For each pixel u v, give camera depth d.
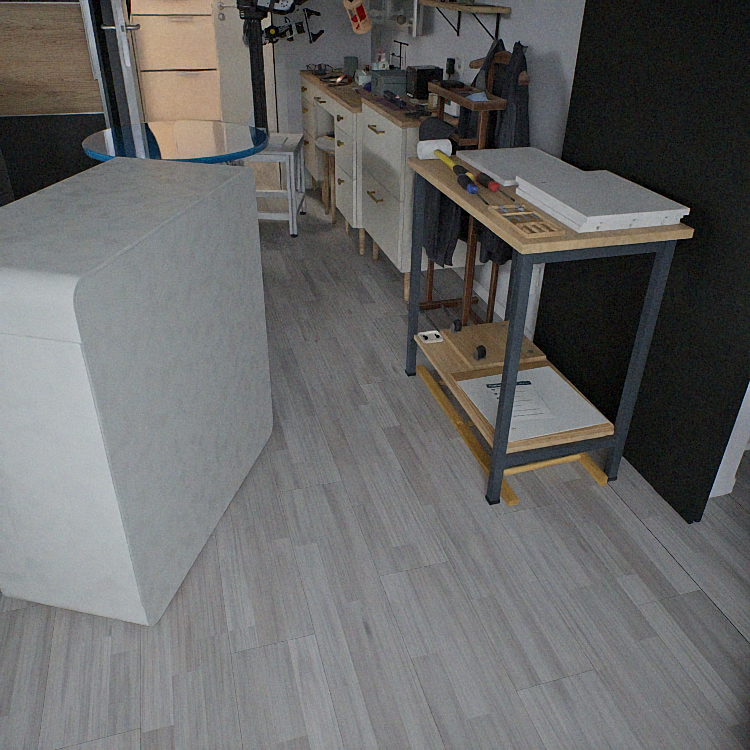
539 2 2.405
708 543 1.856
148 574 1.508
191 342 1.569
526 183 1.804
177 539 1.630
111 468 1.304
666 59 1.747
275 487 2.017
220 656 1.525
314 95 3.970
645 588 1.717
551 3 2.334
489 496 1.965
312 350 2.731
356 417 2.336
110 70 3.905
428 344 2.428
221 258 1.670
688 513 1.899
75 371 1.192
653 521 1.926
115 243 1.271
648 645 1.572
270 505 1.950
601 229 1.619
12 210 1.422
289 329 2.883
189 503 1.670
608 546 1.839
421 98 3.114
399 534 1.861
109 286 1.221
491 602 1.669
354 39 4.289
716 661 1.539
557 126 2.400
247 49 5.051
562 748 1.361
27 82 3.399
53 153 3.592
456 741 1.369
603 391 2.221
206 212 1.559
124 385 1.312
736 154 1.573
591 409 2.067
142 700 1.431
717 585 1.730
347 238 3.846
